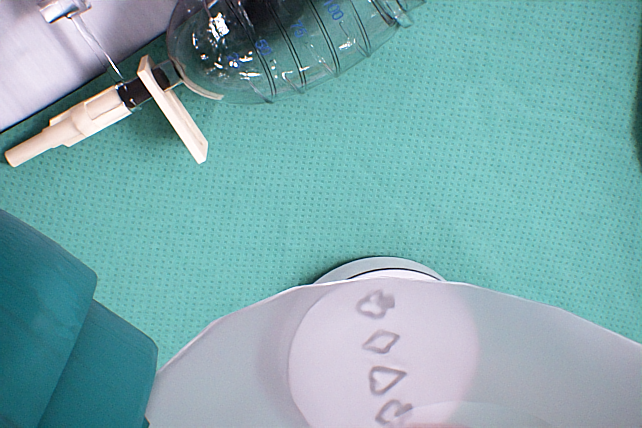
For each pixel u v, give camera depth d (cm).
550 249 42.6
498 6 40.1
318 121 39.9
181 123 37.2
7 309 5.0
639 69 41.6
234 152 39.6
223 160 39.6
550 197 42.1
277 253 40.8
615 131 42.0
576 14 40.7
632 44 41.3
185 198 39.7
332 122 40.0
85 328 5.4
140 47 38.4
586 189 42.3
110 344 5.5
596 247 42.9
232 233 40.3
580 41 40.9
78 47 38.0
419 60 40.0
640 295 43.7
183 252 40.1
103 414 5.0
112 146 38.8
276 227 40.5
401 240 41.5
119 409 5.1
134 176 39.2
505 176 41.6
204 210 39.9
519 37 40.5
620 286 43.5
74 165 38.7
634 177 42.5
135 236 39.7
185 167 39.4
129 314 40.3
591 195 42.4
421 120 40.6
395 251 41.5
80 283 5.6
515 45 40.5
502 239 42.2
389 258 41.2
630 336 44.0
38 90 38.1
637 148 42.3
